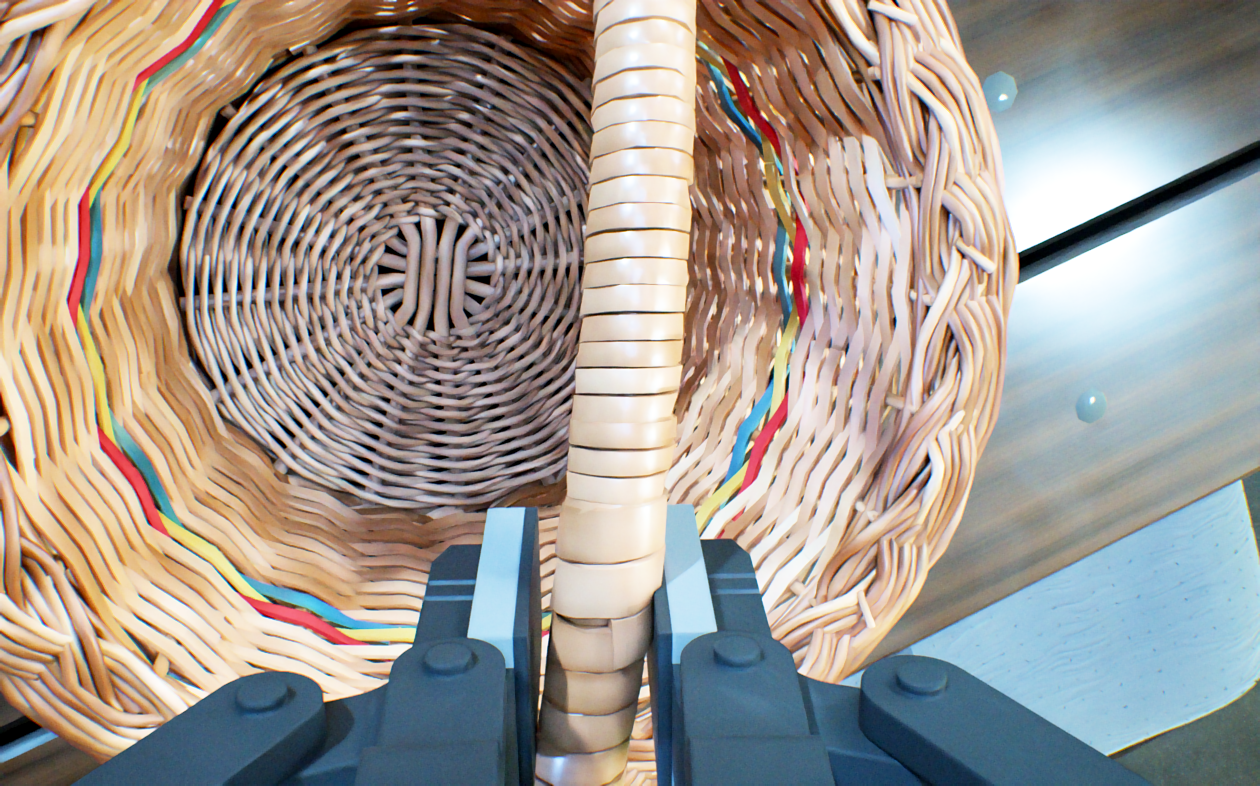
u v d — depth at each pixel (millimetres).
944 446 307
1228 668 913
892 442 312
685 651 137
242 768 119
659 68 147
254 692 128
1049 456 511
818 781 108
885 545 311
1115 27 476
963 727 124
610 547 146
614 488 146
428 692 130
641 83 146
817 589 315
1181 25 482
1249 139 500
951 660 870
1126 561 876
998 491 509
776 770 110
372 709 136
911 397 307
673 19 149
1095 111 482
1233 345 519
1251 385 525
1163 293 506
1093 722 910
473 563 167
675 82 147
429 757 112
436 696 130
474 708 128
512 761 139
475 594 151
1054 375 503
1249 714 1540
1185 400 520
